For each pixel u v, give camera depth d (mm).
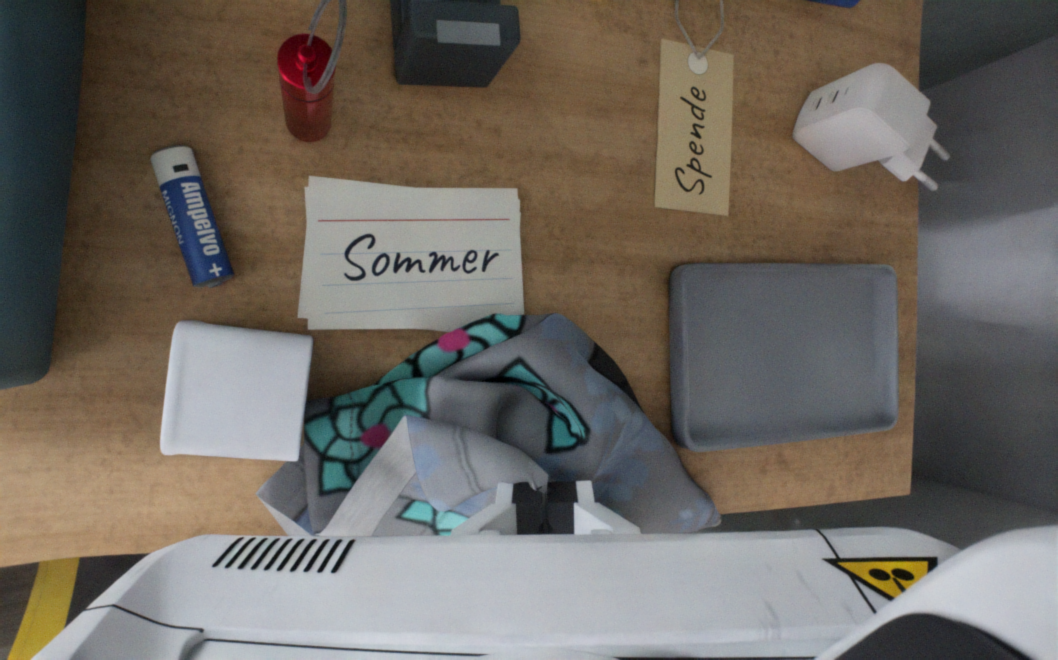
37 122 186
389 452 238
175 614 129
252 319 236
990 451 739
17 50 176
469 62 233
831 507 676
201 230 218
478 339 248
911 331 336
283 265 239
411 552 151
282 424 200
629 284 284
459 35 212
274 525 239
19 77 177
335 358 245
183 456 229
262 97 237
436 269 254
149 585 136
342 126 246
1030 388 702
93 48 219
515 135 267
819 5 316
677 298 279
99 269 220
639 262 285
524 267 269
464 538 157
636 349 285
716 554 145
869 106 264
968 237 771
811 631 119
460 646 123
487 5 216
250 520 236
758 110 304
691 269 277
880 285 322
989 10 644
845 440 322
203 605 132
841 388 317
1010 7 644
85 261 219
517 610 129
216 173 232
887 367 319
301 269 241
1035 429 698
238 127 234
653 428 261
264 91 237
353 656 121
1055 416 683
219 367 194
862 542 145
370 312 247
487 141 263
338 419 232
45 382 215
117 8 221
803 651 116
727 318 296
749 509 304
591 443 233
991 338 741
